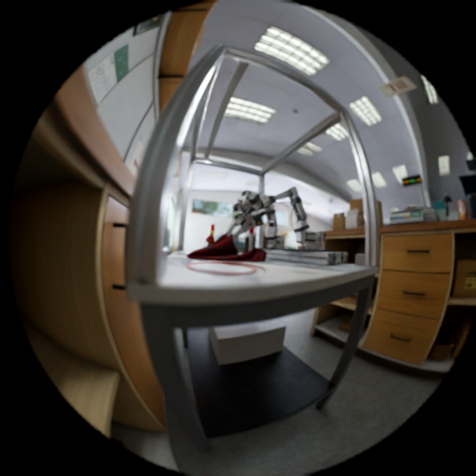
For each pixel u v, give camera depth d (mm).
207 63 154
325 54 696
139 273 130
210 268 277
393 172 3300
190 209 7293
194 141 703
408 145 1834
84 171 90
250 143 3813
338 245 1166
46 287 72
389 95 503
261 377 426
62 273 105
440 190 1997
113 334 158
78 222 128
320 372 587
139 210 124
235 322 171
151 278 128
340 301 917
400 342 365
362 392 301
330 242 1113
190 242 7268
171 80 778
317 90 309
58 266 100
